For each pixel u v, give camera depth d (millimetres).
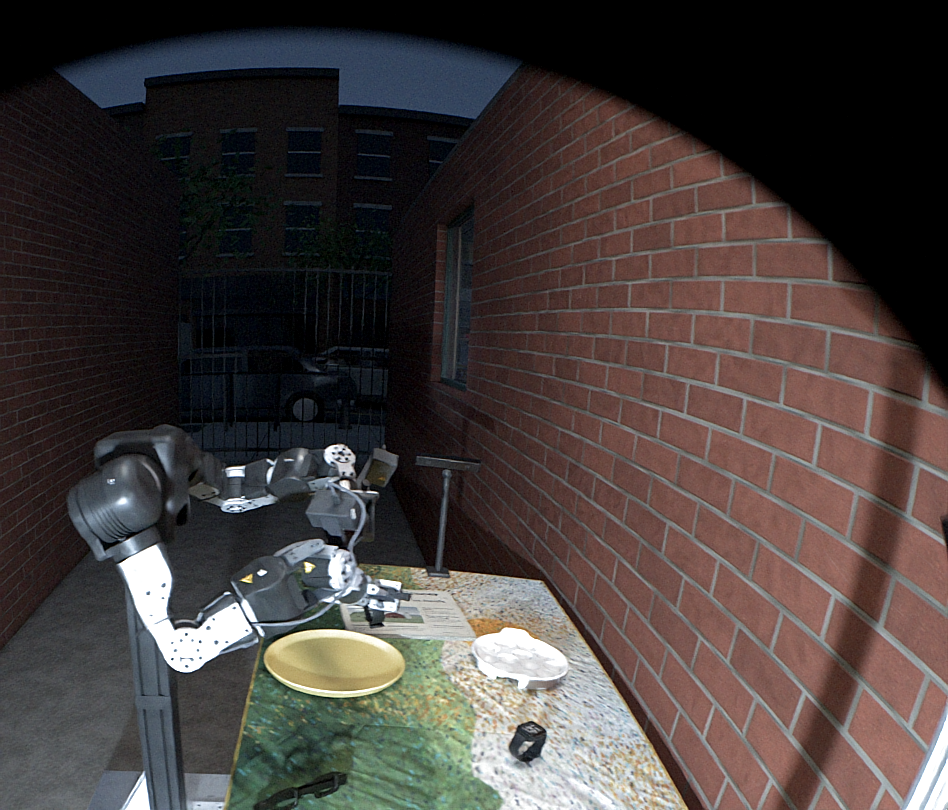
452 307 3295
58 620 3422
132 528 829
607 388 1334
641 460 1226
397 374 5459
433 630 1496
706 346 868
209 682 2879
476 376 2618
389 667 1342
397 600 1012
